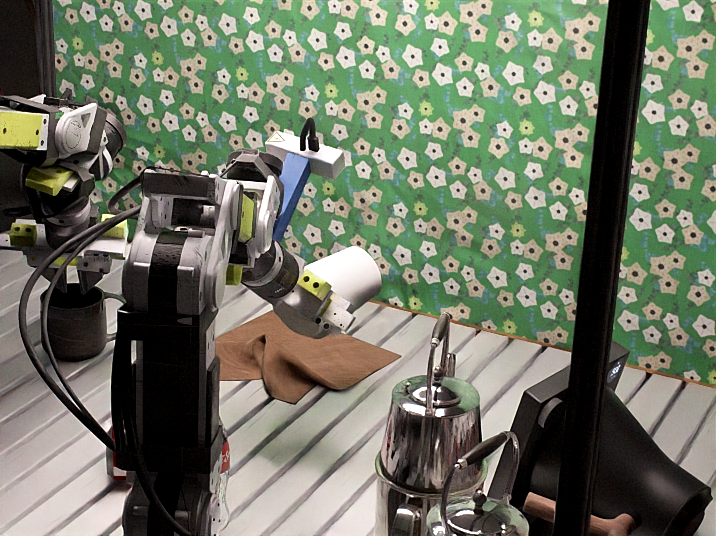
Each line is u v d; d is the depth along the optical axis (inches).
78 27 87.12
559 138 75.28
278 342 79.06
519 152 76.60
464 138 77.81
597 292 36.04
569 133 74.93
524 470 63.11
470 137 77.62
